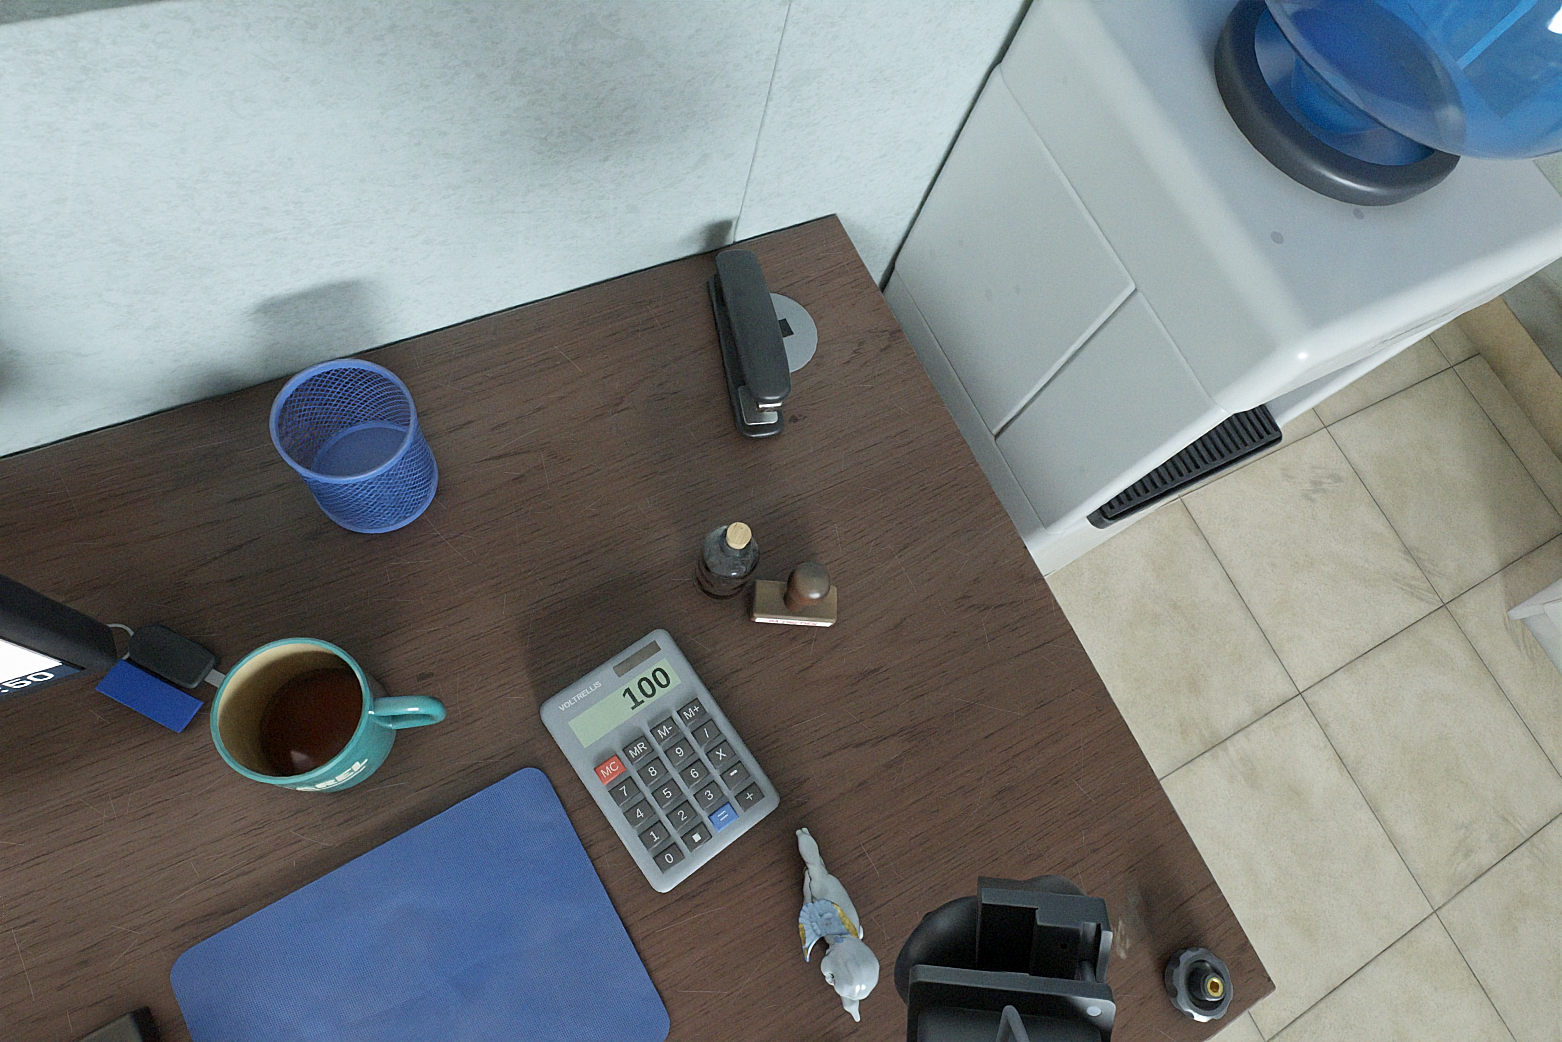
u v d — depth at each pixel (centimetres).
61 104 41.4
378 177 53.6
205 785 56.1
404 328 67.7
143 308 54.4
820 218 80.8
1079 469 79.4
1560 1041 148.5
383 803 57.8
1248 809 151.0
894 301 96.4
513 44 49.5
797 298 77.0
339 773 52.1
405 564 63.1
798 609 65.2
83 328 53.7
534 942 56.5
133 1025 49.7
